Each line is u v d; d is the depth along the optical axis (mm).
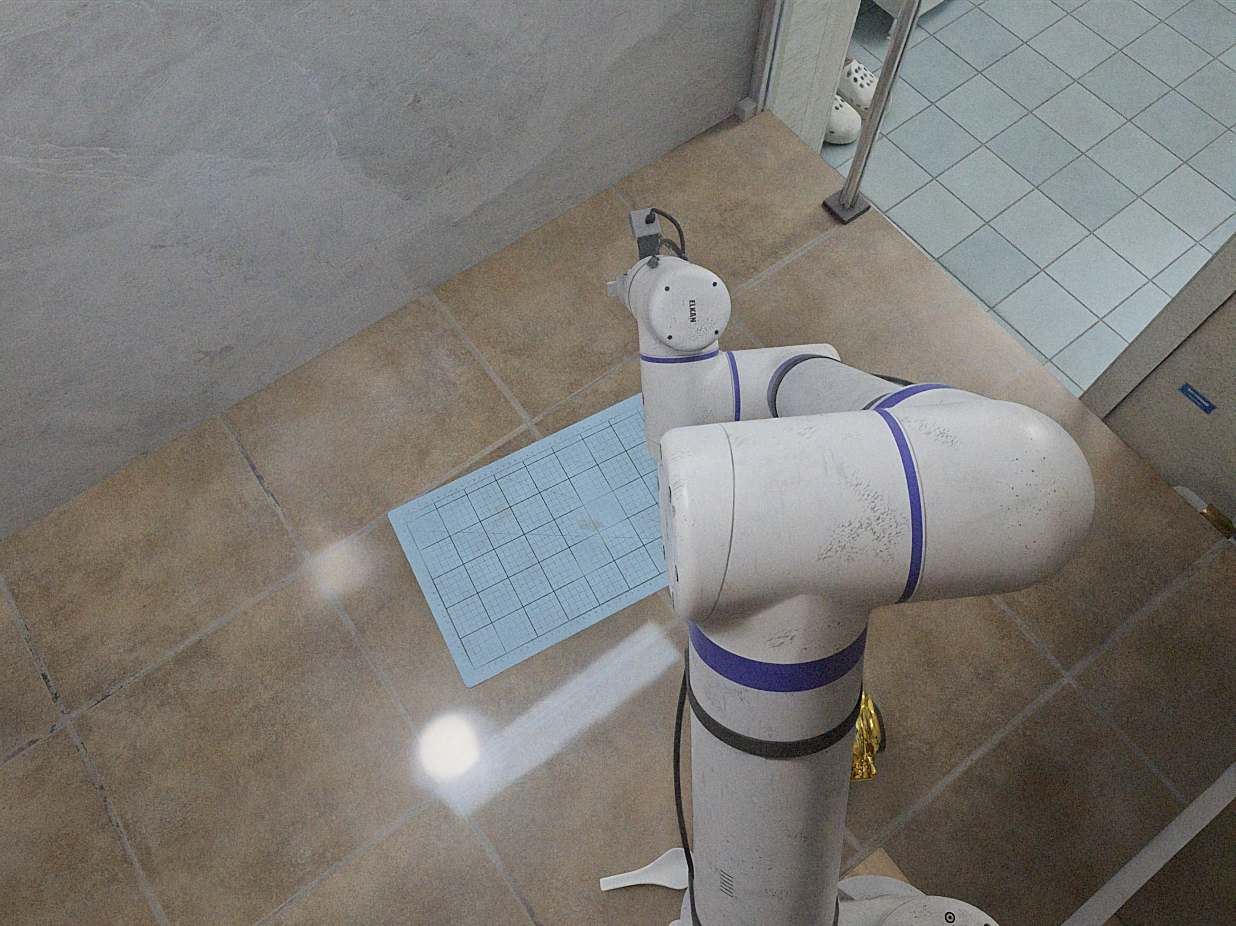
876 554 578
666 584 1360
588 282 1582
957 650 1319
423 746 1272
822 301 1562
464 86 1277
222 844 1224
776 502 572
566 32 1317
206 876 1208
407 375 1512
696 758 742
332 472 1442
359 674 1314
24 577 1378
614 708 1291
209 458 1454
